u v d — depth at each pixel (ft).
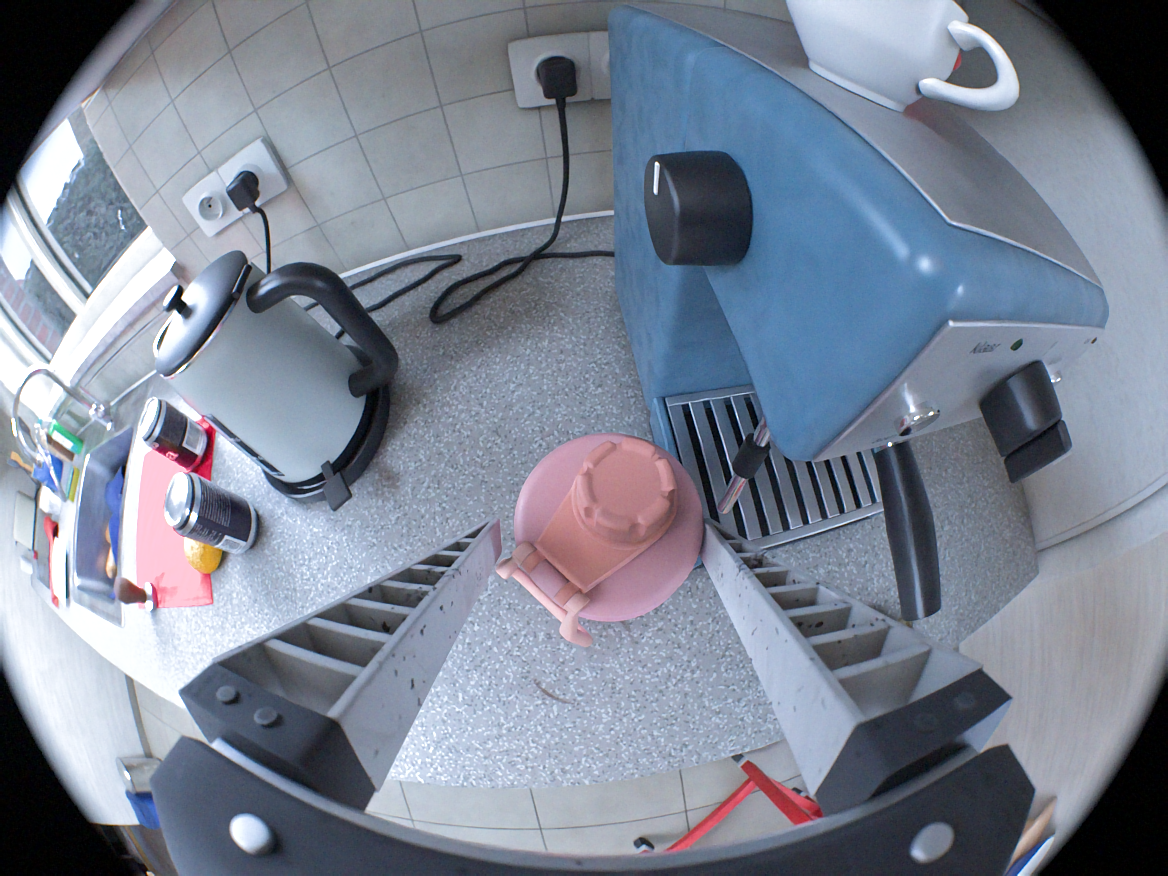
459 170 1.297
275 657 0.184
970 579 0.923
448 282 1.520
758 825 2.591
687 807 2.812
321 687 0.184
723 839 2.567
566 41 0.848
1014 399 0.251
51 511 1.069
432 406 1.299
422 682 0.244
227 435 0.829
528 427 1.248
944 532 1.007
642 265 0.867
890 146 0.179
